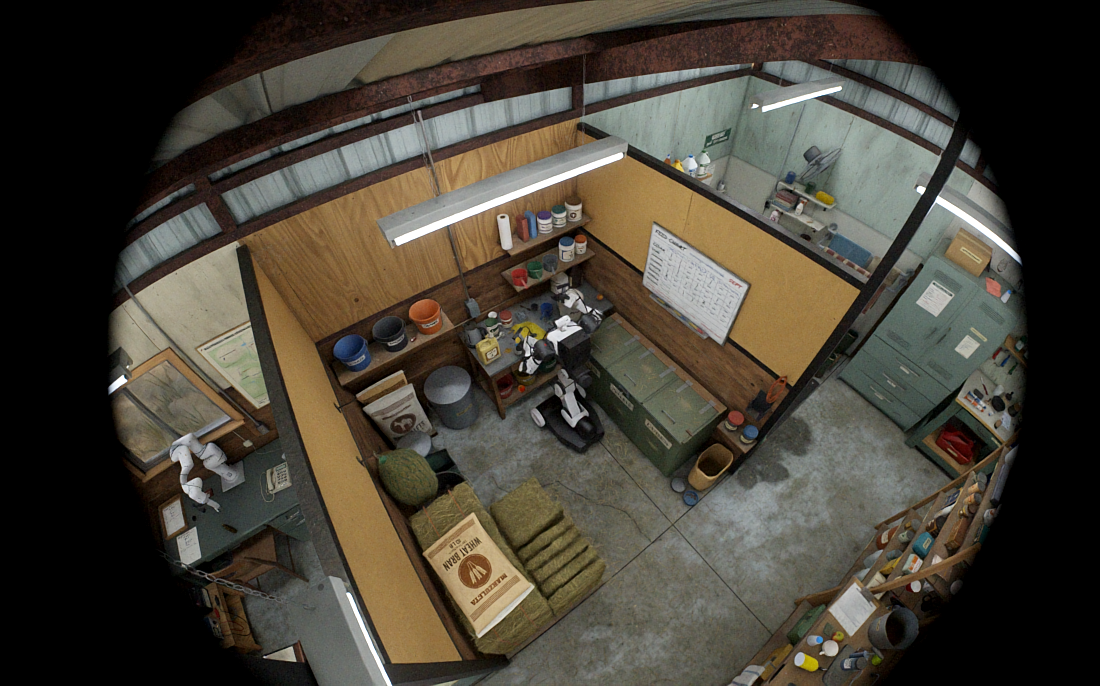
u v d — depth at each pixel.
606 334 3.800
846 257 3.948
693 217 2.626
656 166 2.662
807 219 4.170
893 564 2.506
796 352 2.457
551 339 3.037
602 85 3.072
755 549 3.294
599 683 2.710
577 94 2.929
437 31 0.656
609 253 3.621
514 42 1.165
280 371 1.623
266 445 3.131
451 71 1.258
